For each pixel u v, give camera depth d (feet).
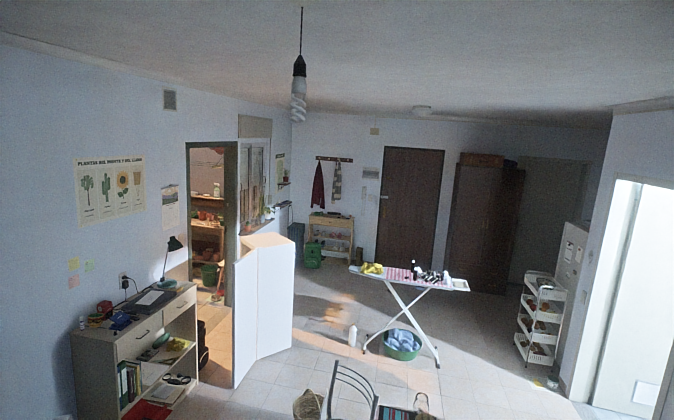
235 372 10.233
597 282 10.111
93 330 7.393
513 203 16.995
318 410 9.219
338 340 13.221
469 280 18.085
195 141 11.105
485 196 17.182
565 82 6.837
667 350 9.851
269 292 11.507
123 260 8.607
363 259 20.976
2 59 5.644
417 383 11.186
